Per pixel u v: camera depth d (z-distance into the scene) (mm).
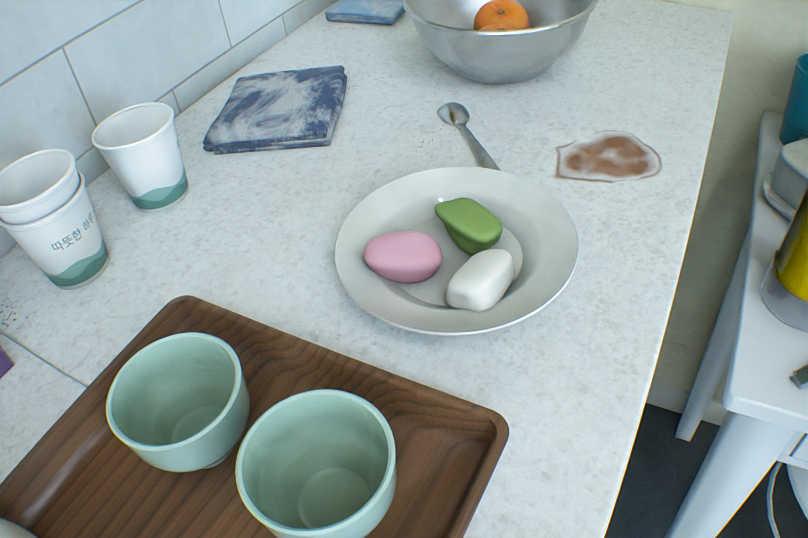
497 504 309
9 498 303
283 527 248
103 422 355
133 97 589
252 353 386
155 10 583
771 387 483
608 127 554
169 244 489
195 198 532
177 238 494
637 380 356
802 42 716
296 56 728
